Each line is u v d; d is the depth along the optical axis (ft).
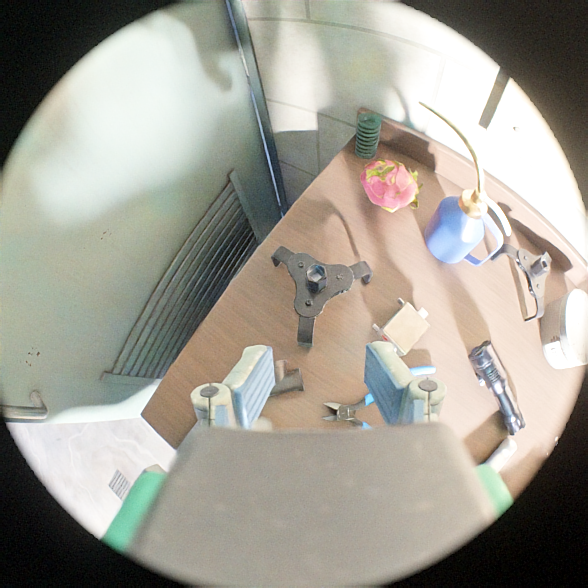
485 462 0.837
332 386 1.097
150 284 1.855
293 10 0.882
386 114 1.295
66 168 0.863
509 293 1.098
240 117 1.805
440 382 0.284
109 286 1.480
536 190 0.935
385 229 1.286
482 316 1.090
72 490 3.501
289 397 1.104
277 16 0.960
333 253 1.278
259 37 1.174
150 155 1.307
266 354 0.419
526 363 0.973
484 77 0.677
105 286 1.447
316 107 1.570
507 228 0.791
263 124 2.024
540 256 0.969
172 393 1.160
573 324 0.769
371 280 1.216
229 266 2.828
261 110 1.866
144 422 3.946
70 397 1.391
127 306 1.711
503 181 1.088
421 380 0.296
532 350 0.985
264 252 1.321
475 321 1.089
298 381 1.028
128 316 1.759
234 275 3.051
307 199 1.388
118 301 1.607
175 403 1.144
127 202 1.335
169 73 1.048
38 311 1.006
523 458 0.807
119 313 1.658
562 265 1.038
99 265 1.339
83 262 1.216
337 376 1.108
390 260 1.234
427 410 0.244
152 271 1.817
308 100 1.546
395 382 0.307
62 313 1.180
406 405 0.292
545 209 0.963
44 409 1.010
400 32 0.743
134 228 1.482
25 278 0.871
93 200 1.108
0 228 0.644
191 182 1.751
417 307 1.151
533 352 0.980
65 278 1.130
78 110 0.743
